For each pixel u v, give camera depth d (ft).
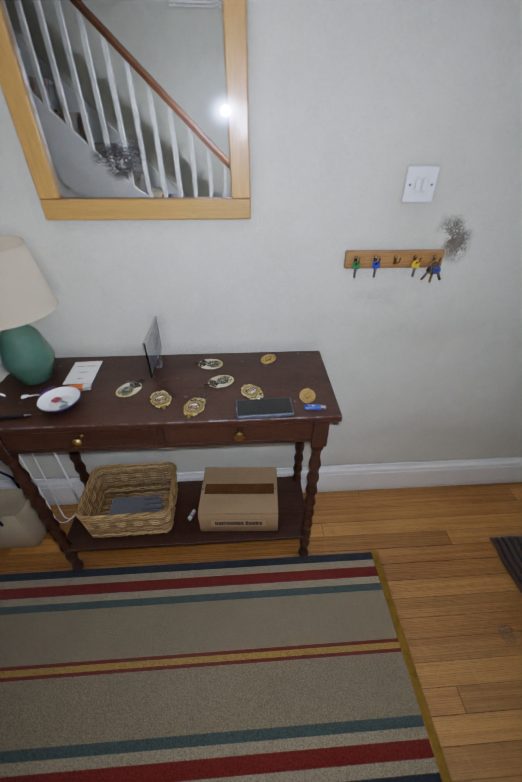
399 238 3.394
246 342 3.969
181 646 3.917
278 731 3.371
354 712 3.484
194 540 4.382
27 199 3.002
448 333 4.069
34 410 3.132
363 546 4.885
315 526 5.125
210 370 3.665
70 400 3.208
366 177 3.067
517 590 4.433
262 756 3.237
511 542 4.918
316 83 2.670
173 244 3.294
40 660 3.805
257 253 3.393
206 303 3.662
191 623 4.099
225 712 3.478
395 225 3.320
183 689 3.618
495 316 3.975
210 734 3.351
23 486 3.537
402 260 3.466
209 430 3.228
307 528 4.307
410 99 2.764
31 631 4.023
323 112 2.778
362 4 2.436
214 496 4.446
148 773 3.147
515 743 3.328
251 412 3.077
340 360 4.197
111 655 3.846
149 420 3.036
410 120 2.845
